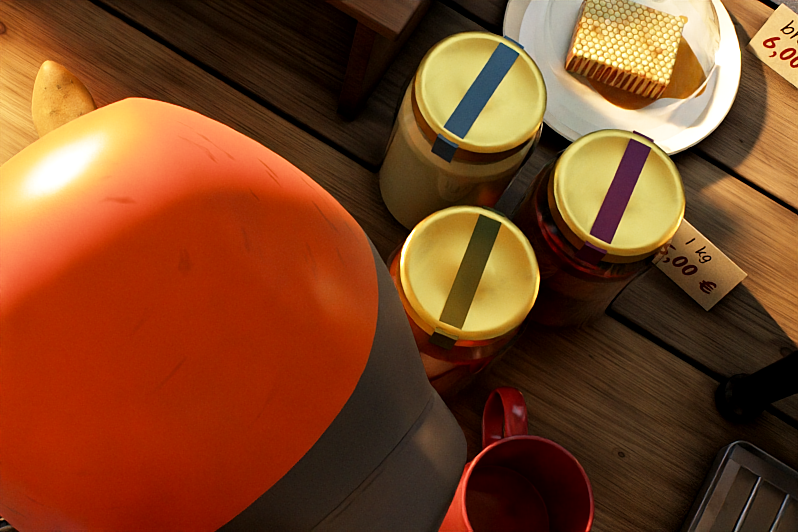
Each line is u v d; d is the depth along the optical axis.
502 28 0.947
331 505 0.330
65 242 0.290
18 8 0.897
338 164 0.893
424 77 0.753
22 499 0.312
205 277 0.297
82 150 0.302
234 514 0.320
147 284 0.292
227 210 0.303
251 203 0.310
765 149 0.946
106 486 0.305
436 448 0.353
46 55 0.888
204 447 0.307
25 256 0.290
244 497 0.318
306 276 0.316
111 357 0.291
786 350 0.896
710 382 0.880
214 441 0.307
